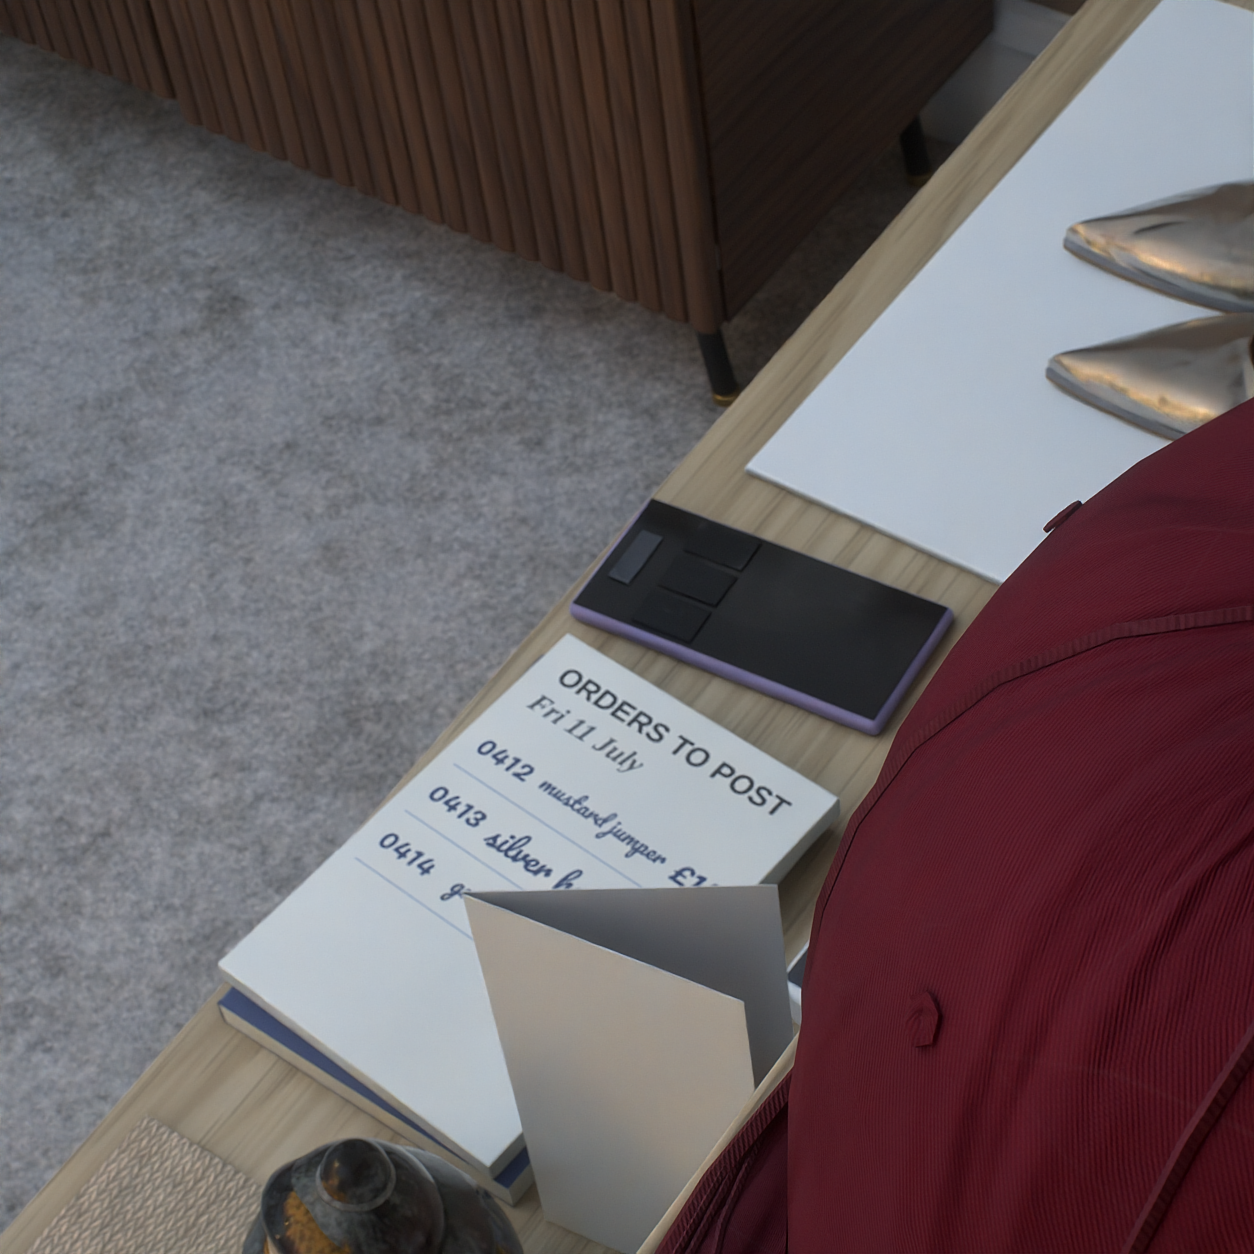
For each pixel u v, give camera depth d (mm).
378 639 2238
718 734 1150
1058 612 340
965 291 1333
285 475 2368
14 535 2356
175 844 2126
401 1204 916
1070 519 368
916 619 1198
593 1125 961
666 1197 975
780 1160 406
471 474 2346
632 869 1111
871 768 1162
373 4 2170
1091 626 332
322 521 2329
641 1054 904
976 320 1320
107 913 2090
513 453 2357
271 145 2389
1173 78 1418
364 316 2486
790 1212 378
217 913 2080
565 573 2262
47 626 2285
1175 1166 296
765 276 2233
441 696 2193
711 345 2320
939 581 1224
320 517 2332
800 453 1276
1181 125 1394
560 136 2143
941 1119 322
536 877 1113
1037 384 1288
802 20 2119
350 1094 1078
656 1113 931
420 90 2209
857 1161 341
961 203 1381
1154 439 1258
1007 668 337
